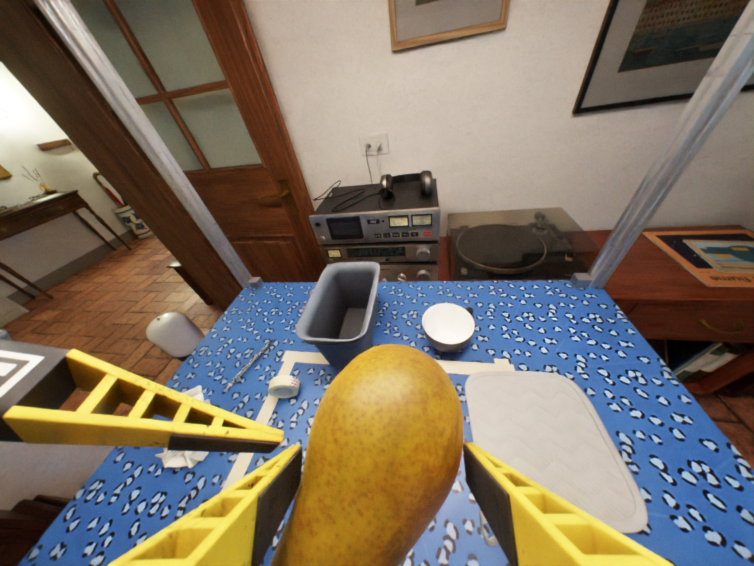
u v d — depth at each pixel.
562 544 0.051
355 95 0.860
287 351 0.547
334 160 1.024
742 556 0.263
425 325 0.495
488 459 0.093
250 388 0.490
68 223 2.880
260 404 0.462
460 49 0.743
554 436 0.356
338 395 0.098
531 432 0.363
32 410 0.070
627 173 0.899
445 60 0.764
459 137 0.899
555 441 0.352
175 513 0.356
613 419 0.368
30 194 2.611
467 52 0.745
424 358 0.112
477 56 0.747
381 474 0.080
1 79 2.447
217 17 0.694
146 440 0.088
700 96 0.339
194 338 1.647
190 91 0.850
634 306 0.760
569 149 0.874
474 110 0.838
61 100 0.984
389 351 0.113
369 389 0.094
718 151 0.818
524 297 0.571
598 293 0.551
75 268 2.934
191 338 1.627
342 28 0.750
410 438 0.084
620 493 0.305
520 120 0.838
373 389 0.094
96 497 0.385
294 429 0.419
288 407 0.450
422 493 0.082
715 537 0.274
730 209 0.930
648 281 0.770
